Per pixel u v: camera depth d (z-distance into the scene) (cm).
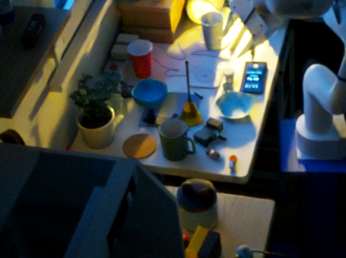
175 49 271.0
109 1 253.9
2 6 177.2
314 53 349.9
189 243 189.1
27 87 165.3
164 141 228.0
